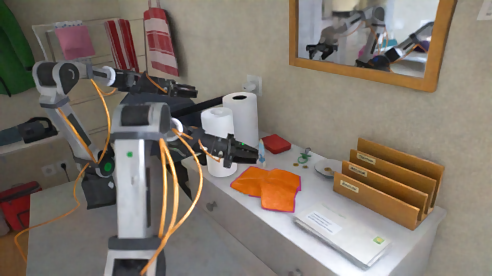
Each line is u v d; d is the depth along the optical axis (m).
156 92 1.035
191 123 1.383
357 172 0.930
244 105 1.175
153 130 0.573
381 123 0.961
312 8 1.000
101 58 2.320
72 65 0.772
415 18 0.776
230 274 0.701
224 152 0.856
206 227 0.841
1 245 2.085
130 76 0.986
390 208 0.838
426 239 0.871
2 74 1.889
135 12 2.095
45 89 0.773
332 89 1.060
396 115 0.915
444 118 0.814
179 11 1.656
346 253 0.746
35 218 0.920
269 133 1.406
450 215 0.888
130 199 0.549
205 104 1.265
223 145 0.855
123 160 0.549
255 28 1.251
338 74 1.022
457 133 0.802
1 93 1.940
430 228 0.815
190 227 0.845
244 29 1.304
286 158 1.178
